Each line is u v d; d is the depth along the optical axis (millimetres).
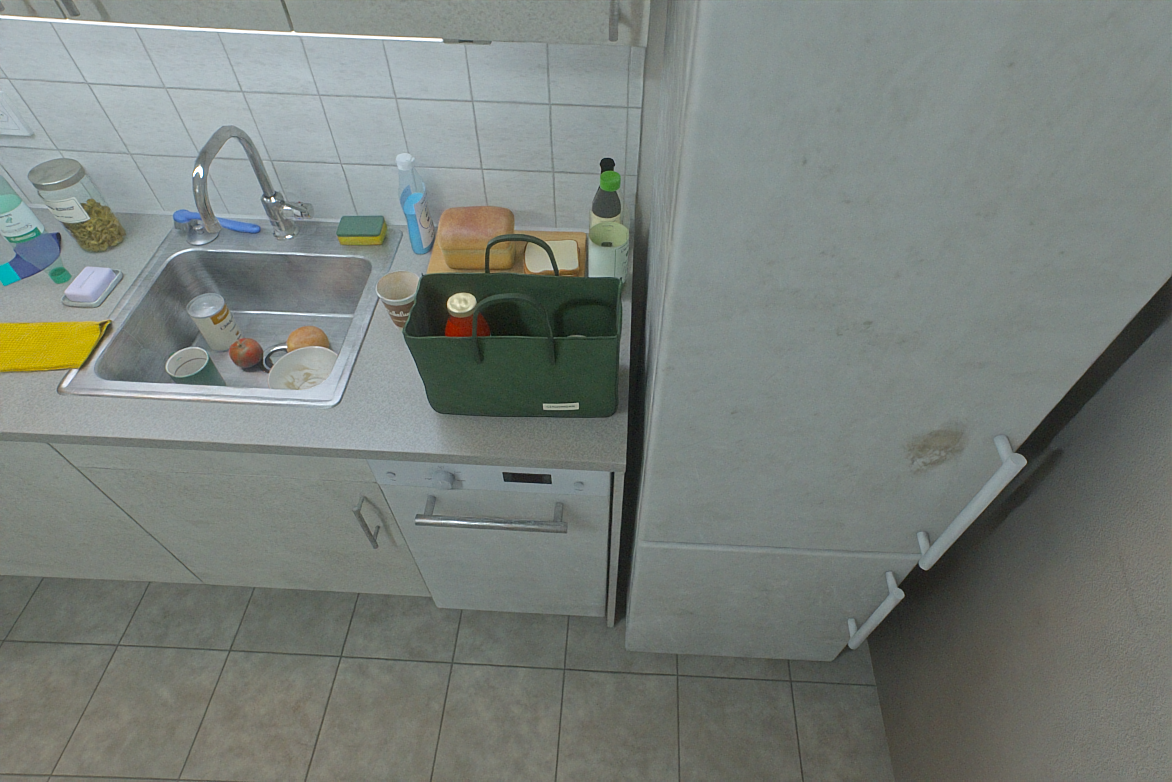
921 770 1517
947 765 1405
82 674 1769
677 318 826
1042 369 867
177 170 1462
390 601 1906
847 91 599
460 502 1339
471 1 864
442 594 1713
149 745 1667
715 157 655
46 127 1399
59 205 1359
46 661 1788
